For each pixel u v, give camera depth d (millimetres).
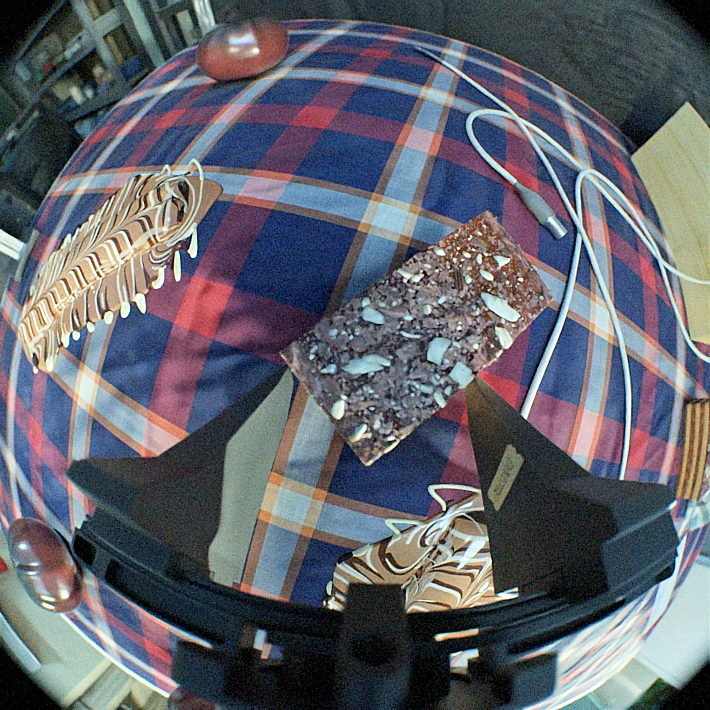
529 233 146
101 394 121
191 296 132
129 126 155
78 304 125
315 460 123
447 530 116
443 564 107
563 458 59
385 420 90
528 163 157
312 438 125
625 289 147
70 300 124
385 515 121
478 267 98
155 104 161
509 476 68
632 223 155
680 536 115
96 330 126
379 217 142
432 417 128
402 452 126
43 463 107
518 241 145
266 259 136
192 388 125
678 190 123
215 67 126
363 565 114
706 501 96
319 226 140
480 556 104
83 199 141
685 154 87
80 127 756
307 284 135
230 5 147
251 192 142
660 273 155
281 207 141
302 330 132
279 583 112
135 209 122
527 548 53
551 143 165
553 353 136
